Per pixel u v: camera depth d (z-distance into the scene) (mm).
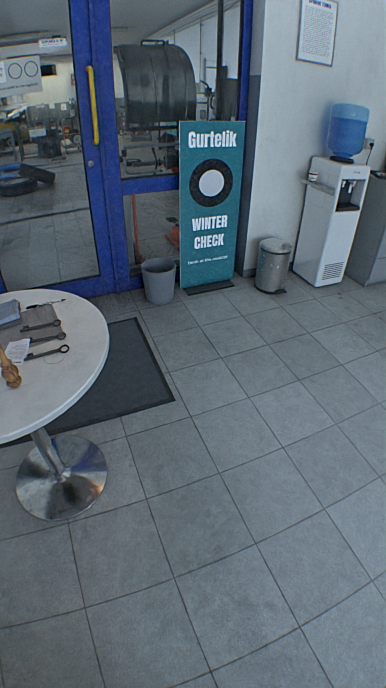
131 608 957
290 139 2110
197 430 1555
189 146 1913
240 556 1100
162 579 1039
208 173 2064
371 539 1109
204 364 1912
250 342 2065
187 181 2049
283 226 2545
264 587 1008
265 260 2373
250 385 1781
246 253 2574
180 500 1281
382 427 1531
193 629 906
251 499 1279
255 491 1306
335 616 907
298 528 1173
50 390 770
